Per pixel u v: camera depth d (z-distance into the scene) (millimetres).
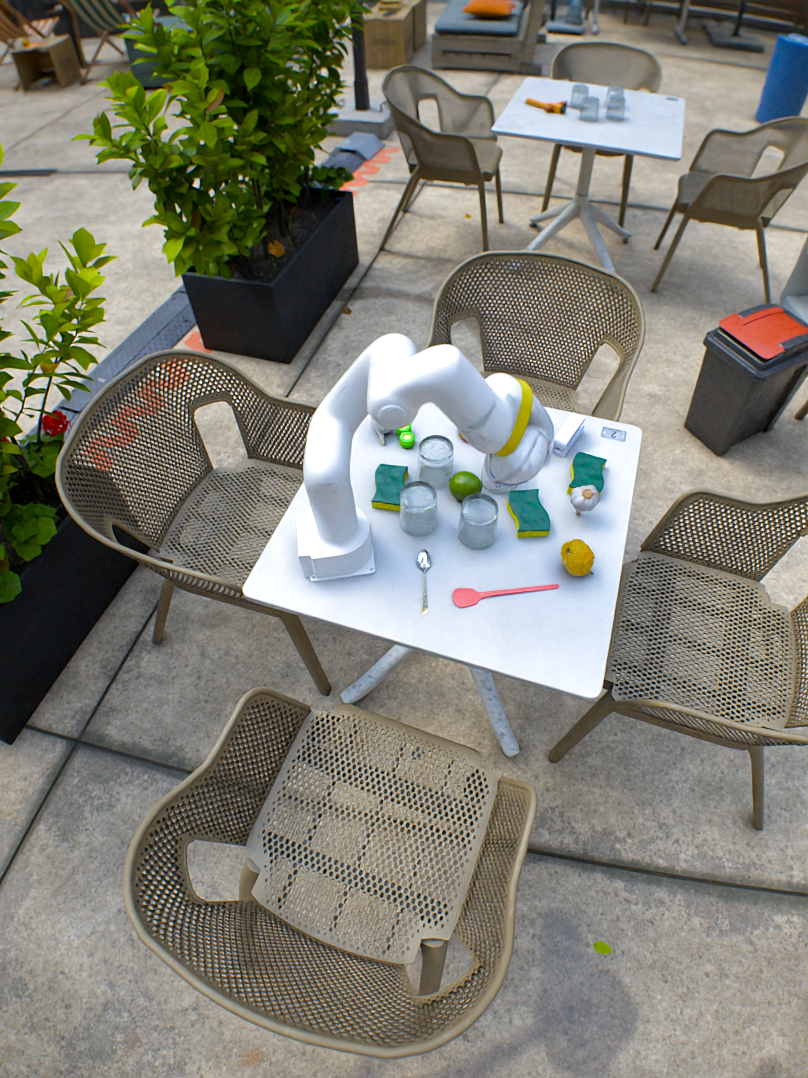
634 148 2432
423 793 1253
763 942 1425
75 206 3819
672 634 1457
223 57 1834
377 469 1354
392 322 2943
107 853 1581
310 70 2467
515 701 1828
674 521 1526
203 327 2745
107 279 3248
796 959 1395
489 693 1679
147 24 1715
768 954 1408
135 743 1763
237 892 1530
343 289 3117
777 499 1403
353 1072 1292
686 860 1555
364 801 1666
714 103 4817
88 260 1764
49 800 1661
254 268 2612
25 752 1742
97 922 1477
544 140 2506
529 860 1570
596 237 3020
